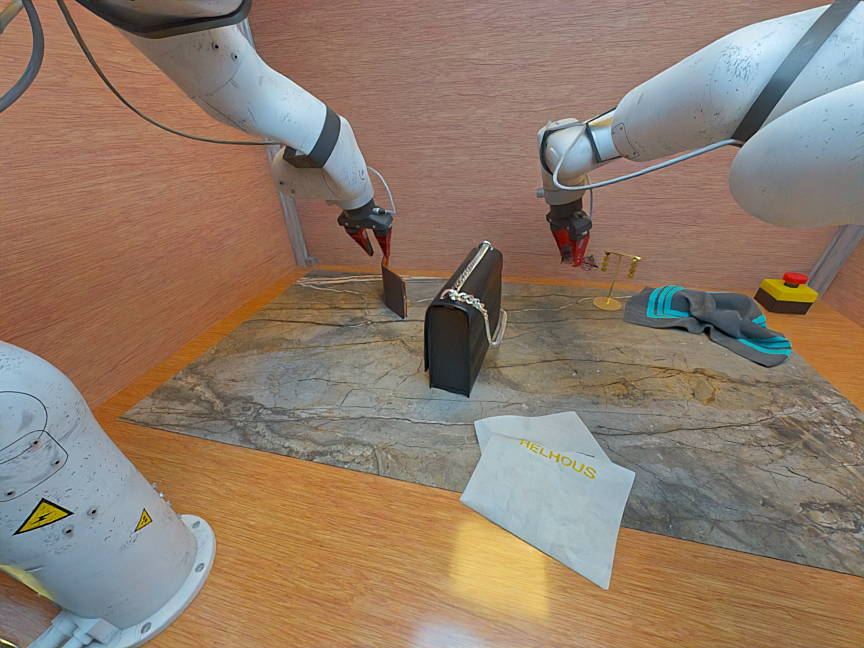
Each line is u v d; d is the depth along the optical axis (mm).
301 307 863
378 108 823
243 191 858
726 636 305
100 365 588
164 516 332
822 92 266
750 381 573
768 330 690
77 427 248
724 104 272
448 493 430
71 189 527
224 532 401
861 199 192
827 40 249
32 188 485
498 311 716
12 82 456
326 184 464
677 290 754
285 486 447
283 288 969
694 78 286
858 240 713
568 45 678
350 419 538
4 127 453
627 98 379
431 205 921
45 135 493
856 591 328
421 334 735
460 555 369
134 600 308
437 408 551
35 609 344
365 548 379
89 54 299
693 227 799
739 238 788
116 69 570
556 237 740
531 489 408
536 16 666
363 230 699
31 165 482
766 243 781
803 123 202
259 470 469
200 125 727
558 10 654
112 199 582
